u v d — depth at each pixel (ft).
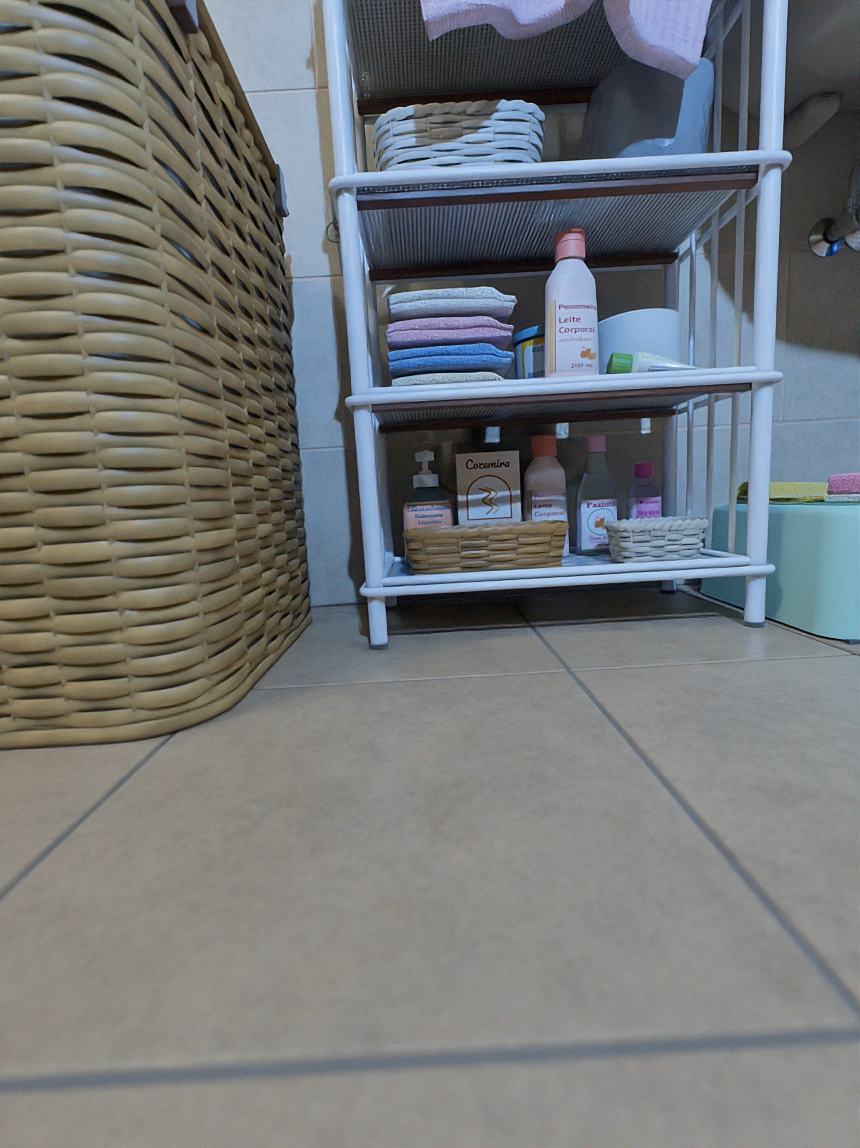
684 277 2.589
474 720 1.265
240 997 0.581
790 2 1.829
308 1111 0.468
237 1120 0.464
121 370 1.147
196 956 0.638
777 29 1.642
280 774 1.062
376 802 0.944
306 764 1.097
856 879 0.700
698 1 1.573
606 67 2.161
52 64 1.030
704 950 0.606
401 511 2.743
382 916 0.683
